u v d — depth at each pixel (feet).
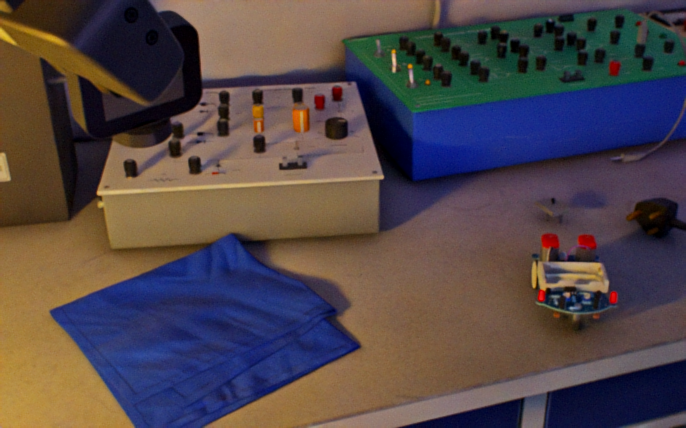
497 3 4.162
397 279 2.846
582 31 4.008
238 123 3.318
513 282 2.827
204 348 2.519
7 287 2.821
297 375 2.431
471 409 2.437
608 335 2.586
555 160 3.585
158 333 2.581
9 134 2.994
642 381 2.701
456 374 2.439
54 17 1.487
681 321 2.643
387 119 3.544
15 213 3.131
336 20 3.953
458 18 4.135
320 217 3.000
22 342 2.575
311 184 2.937
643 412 2.769
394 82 3.478
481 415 2.550
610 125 3.557
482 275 2.863
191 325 2.614
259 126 3.228
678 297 2.750
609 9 4.367
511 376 2.431
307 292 2.716
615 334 2.590
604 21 4.133
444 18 4.113
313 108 3.437
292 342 2.552
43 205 3.137
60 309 2.671
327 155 3.075
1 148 3.012
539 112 3.422
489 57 3.719
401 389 2.387
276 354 2.505
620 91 3.496
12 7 1.369
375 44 3.871
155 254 2.986
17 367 2.477
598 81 3.473
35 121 2.991
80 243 3.051
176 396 2.349
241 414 2.307
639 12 4.430
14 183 3.079
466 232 3.098
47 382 2.421
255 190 2.925
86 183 3.437
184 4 3.713
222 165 3.013
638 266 2.903
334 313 2.668
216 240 2.998
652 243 3.027
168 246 3.030
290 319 2.633
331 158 3.055
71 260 2.957
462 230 3.110
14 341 2.580
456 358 2.499
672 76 3.530
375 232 3.053
